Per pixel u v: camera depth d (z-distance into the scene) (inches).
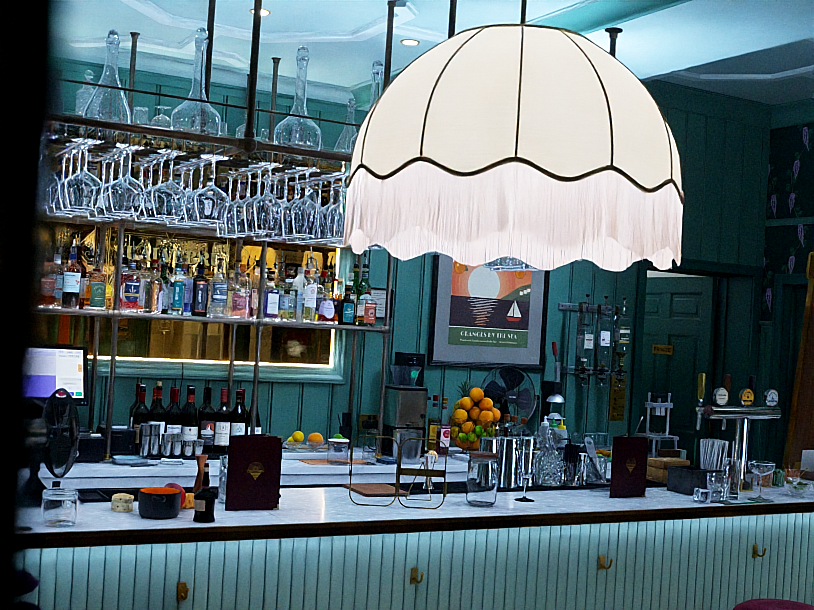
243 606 120.04
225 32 181.89
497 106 76.32
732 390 290.07
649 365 316.81
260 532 118.18
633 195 77.31
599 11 156.09
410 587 130.35
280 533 119.31
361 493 143.21
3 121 3.31
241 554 119.87
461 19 169.30
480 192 75.46
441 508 136.58
